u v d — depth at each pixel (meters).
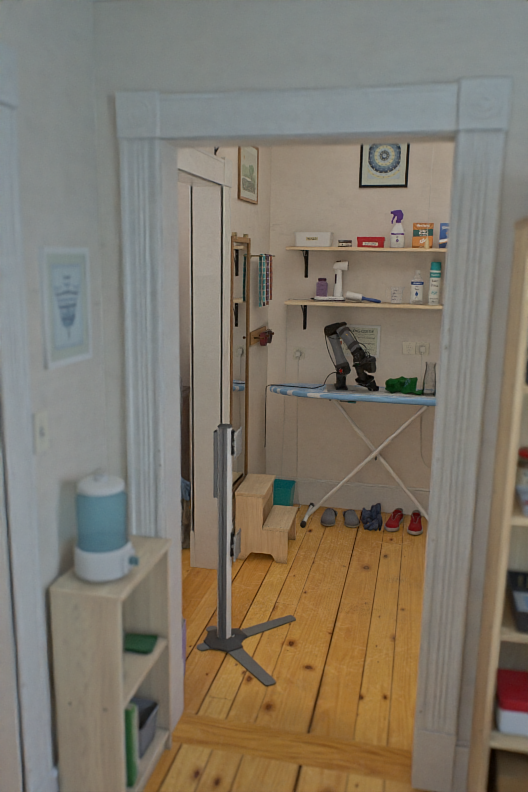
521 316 1.646
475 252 1.904
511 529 2.015
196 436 3.668
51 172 1.863
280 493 4.432
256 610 3.374
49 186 1.857
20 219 1.695
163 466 2.258
